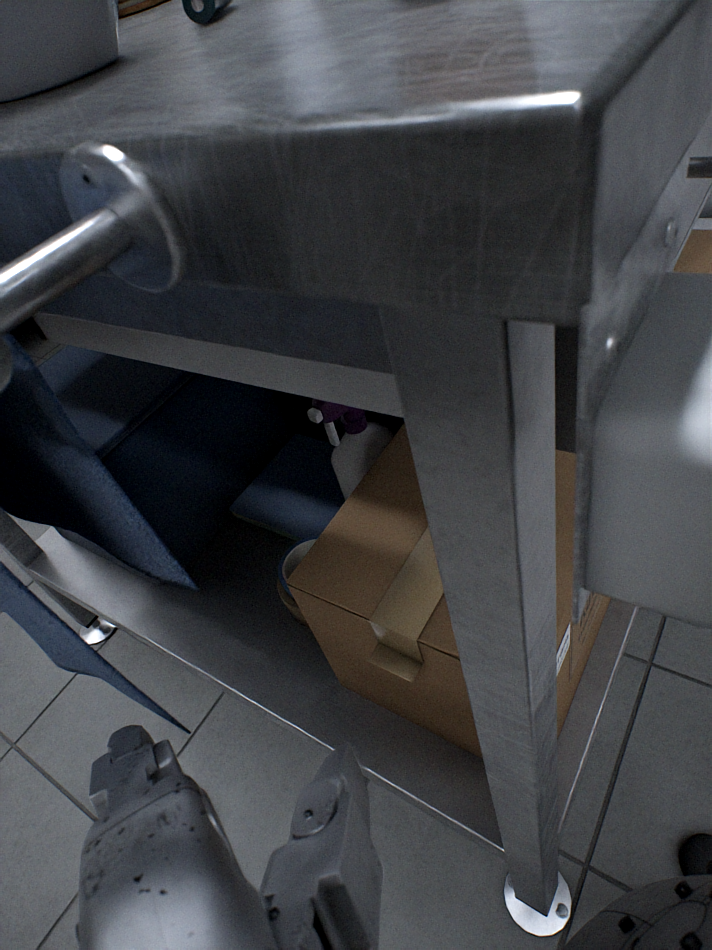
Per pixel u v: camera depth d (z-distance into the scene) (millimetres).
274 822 878
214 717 1017
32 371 169
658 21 105
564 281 106
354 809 184
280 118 117
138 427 810
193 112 140
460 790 630
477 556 240
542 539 246
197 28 264
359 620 556
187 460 892
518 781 408
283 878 161
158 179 143
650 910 213
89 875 145
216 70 174
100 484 202
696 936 171
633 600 165
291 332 213
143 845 148
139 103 166
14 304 136
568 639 540
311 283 140
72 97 205
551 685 347
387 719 701
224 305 223
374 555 590
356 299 136
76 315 291
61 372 942
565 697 614
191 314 238
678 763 810
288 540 934
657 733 841
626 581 161
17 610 269
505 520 214
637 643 936
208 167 132
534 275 108
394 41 143
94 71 237
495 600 256
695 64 132
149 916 130
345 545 607
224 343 240
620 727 858
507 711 334
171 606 897
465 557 245
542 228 101
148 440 825
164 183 143
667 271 165
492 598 256
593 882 742
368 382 312
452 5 158
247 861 850
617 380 138
